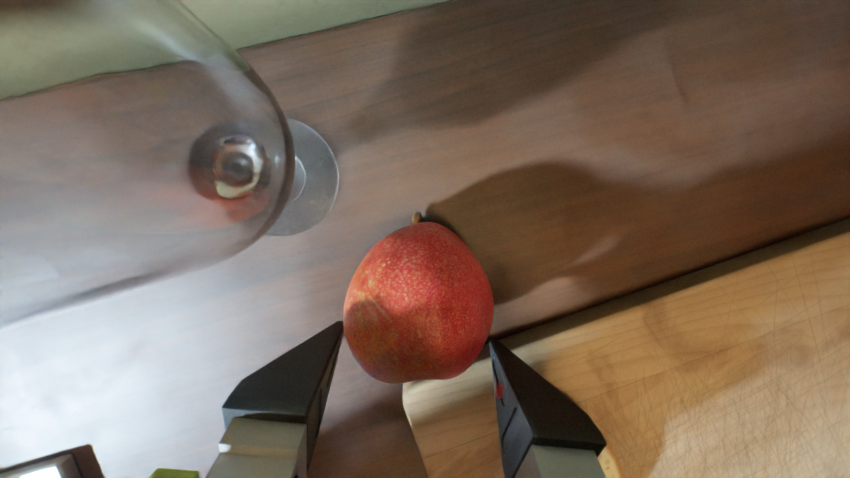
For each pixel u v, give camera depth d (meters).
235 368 0.192
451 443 0.187
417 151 0.189
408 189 0.191
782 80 0.203
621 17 0.191
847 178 0.214
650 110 0.198
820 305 0.198
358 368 0.199
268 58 0.177
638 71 0.195
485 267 0.199
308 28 0.198
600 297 0.207
